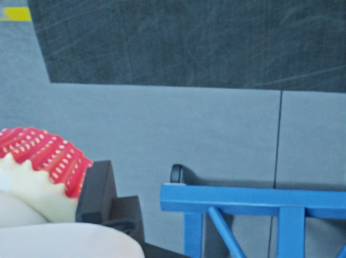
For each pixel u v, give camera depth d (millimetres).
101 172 225
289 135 2408
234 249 2402
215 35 697
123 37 710
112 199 227
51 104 2389
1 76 2296
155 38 708
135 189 2759
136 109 2371
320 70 722
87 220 200
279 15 668
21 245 158
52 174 244
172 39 707
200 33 697
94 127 2469
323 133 2383
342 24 669
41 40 724
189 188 2505
